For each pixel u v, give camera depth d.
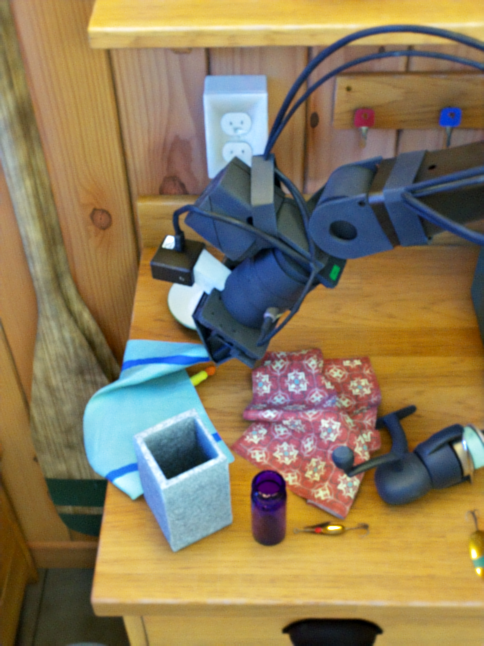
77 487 1.432
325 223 0.702
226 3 0.746
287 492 0.876
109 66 0.974
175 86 0.987
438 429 0.924
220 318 0.812
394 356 0.995
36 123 0.977
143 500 0.873
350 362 0.989
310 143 1.040
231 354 0.826
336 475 0.861
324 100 0.997
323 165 1.063
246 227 0.726
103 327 1.284
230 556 0.829
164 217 1.101
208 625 0.893
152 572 0.820
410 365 0.985
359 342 1.011
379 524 0.848
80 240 1.160
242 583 0.810
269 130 1.028
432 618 0.812
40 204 1.010
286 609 0.804
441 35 0.568
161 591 0.806
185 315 1.030
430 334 1.017
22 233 1.023
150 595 0.804
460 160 0.653
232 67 0.968
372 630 0.880
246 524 0.852
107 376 1.281
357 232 0.697
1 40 0.858
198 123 1.023
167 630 0.904
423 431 0.922
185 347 0.947
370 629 0.879
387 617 0.812
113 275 1.206
